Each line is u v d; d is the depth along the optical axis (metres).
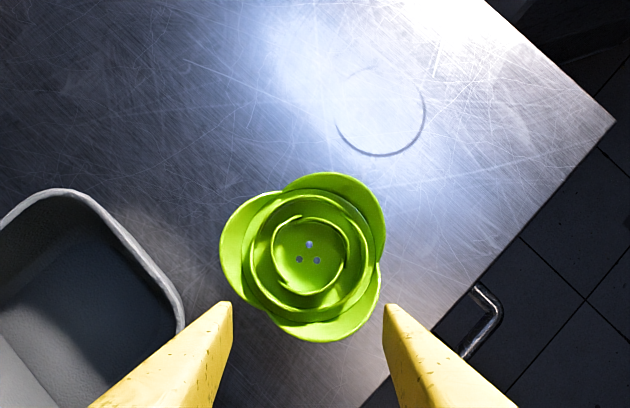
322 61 0.304
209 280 0.287
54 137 0.297
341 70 0.304
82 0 0.308
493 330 0.369
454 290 0.288
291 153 0.297
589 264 1.169
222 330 0.137
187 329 0.128
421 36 0.307
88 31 0.305
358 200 0.192
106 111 0.299
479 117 0.301
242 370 0.281
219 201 0.293
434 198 0.295
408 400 0.113
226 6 0.308
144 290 0.282
